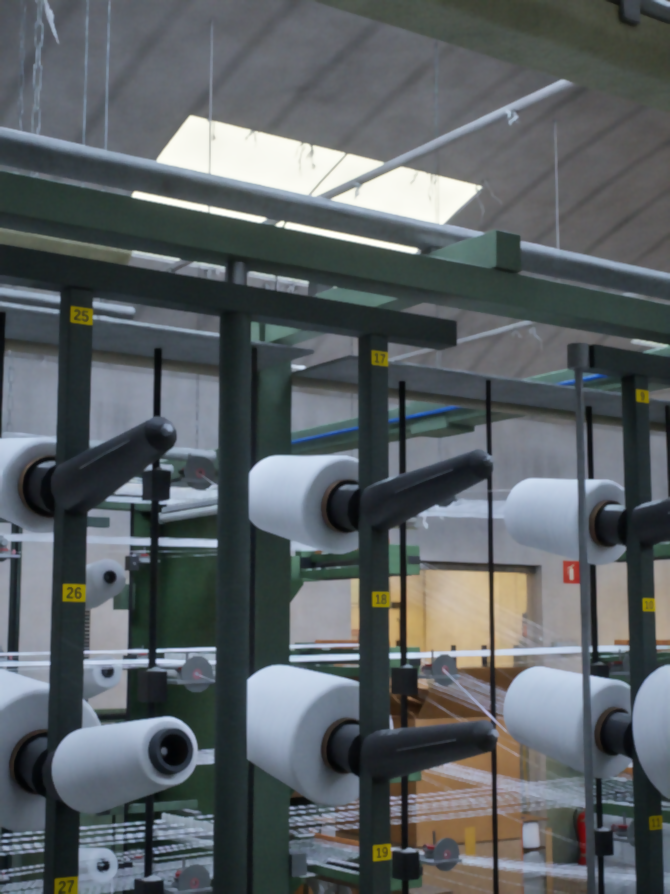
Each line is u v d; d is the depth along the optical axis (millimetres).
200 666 1813
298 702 1511
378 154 8483
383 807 1462
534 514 1839
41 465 1342
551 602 11811
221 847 1352
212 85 7586
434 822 5215
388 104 8001
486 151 8645
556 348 11184
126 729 1136
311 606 10404
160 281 1377
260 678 1609
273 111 7899
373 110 8038
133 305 9250
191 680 1802
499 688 5337
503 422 11733
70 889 1254
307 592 10398
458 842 5260
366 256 1519
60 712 1269
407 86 7847
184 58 7324
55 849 1251
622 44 1464
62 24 6924
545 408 2360
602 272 1901
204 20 7038
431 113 8153
